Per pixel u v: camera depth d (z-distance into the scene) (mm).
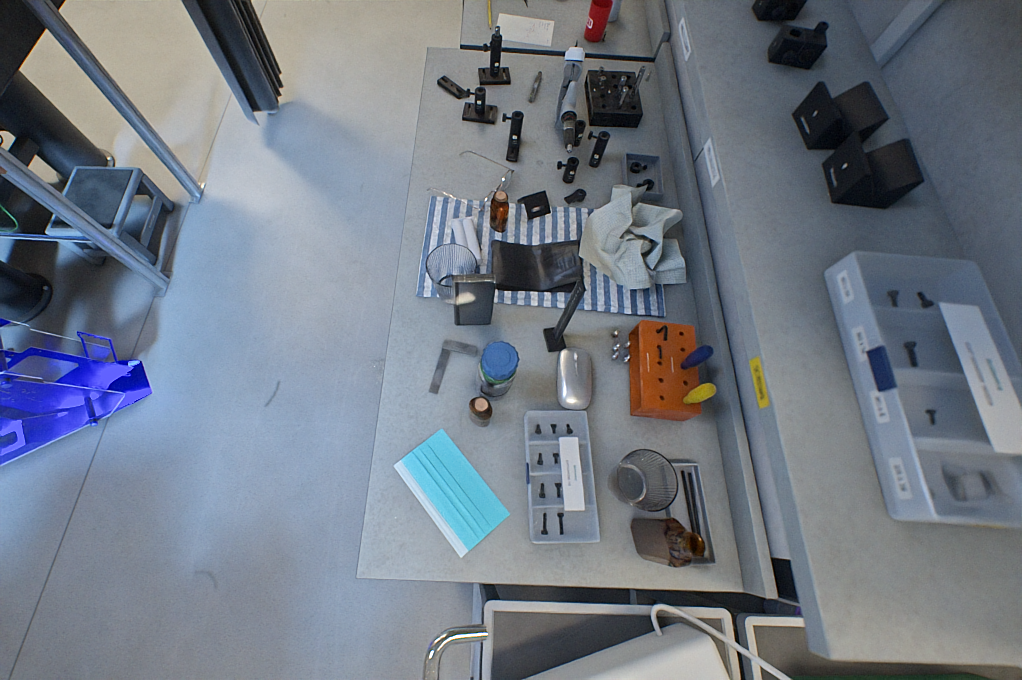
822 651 255
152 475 1482
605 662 544
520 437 689
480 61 1030
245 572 1383
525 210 858
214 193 1951
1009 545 277
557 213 859
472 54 1038
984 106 370
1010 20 355
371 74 2295
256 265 1818
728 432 675
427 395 709
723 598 1237
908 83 438
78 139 1820
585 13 1119
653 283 806
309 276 1809
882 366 288
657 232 758
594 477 670
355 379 1646
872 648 251
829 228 370
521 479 664
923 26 426
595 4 1034
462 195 872
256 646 1309
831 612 258
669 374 678
